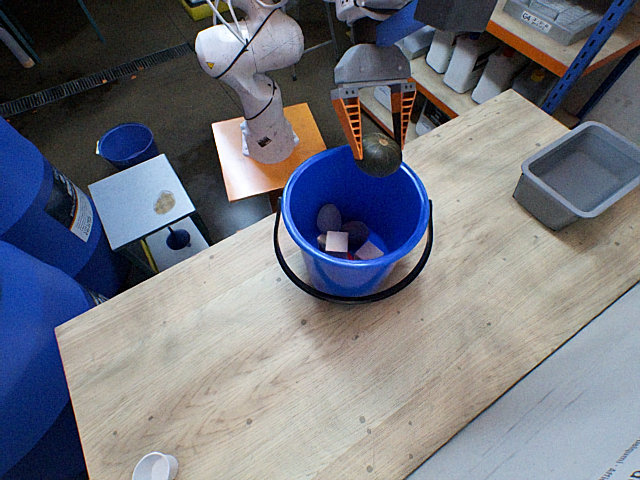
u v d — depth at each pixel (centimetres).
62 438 85.4
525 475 36.8
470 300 79.8
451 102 168.8
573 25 120.2
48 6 315.1
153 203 129.1
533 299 79.8
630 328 56.9
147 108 246.5
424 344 75.0
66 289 88.7
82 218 134.1
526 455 40.7
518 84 141.4
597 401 41.1
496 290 81.0
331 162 70.1
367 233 83.6
